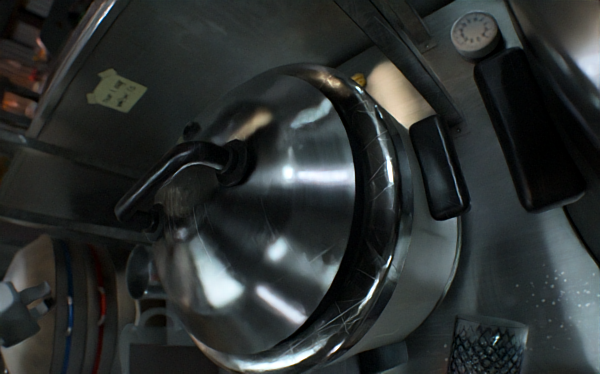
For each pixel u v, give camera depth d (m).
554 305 0.362
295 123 0.291
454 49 0.515
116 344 0.867
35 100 0.993
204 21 0.531
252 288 0.269
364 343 0.313
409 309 0.333
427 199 0.317
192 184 0.311
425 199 0.318
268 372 0.304
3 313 0.392
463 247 0.448
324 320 0.281
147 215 0.331
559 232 0.377
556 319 0.356
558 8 0.095
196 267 0.296
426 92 0.408
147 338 0.927
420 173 0.324
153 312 0.960
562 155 0.181
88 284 0.846
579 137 0.129
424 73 0.374
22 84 3.489
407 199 0.280
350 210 0.266
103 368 0.833
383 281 0.264
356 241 0.292
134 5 0.476
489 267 0.421
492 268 0.418
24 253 0.836
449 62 0.517
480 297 0.419
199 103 0.721
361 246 0.276
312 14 0.549
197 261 0.294
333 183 0.271
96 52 0.543
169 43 0.560
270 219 0.267
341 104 0.321
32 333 0.525
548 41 0.101
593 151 0.120
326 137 0.285
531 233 0.398
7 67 3.363
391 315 0.307
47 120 0.677
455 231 0.385
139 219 0.323
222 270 0.281
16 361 0.715
